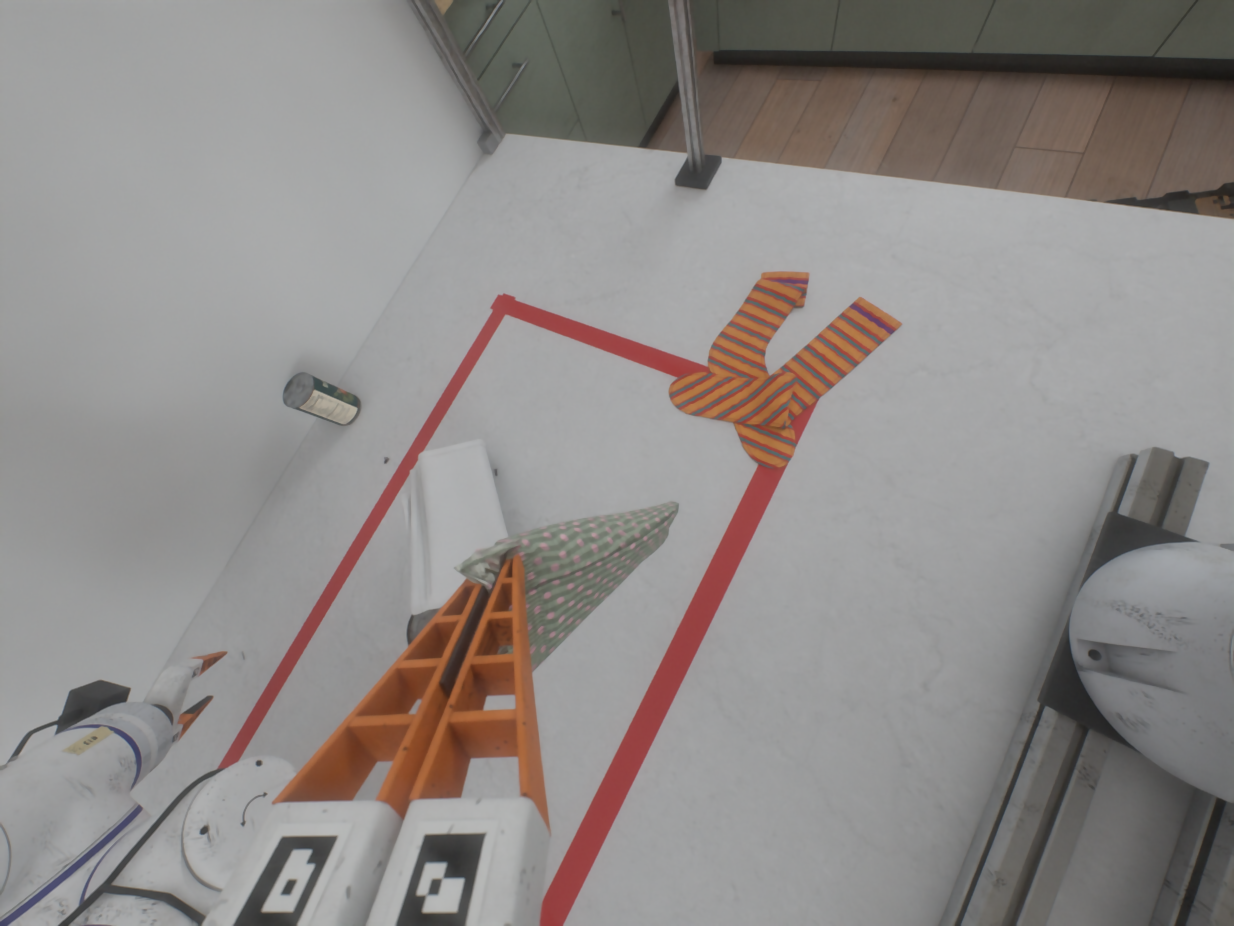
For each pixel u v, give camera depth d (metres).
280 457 0.777
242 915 0.064
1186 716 0.278
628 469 0.574
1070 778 0.336
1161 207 0.992
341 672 0.628
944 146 1.353
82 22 0.428
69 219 0.471
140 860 0.312
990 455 0.448
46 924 0.334
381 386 0.775
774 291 0.568
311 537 0.724
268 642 0.689
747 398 0.544
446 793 0.086
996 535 0.427
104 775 0.398
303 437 0.799
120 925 0.278
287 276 0.672
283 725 0.635
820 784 0.415
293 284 0.684
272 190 0.613
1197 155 1.118
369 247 0.761
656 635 0.503
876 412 0.495
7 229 0.440
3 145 0.418
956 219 0.529
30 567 0.556
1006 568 0.417
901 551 0.449
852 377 0.515
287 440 0.776
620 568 0.185
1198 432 0.399
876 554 0.455
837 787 0.411
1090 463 0.419
